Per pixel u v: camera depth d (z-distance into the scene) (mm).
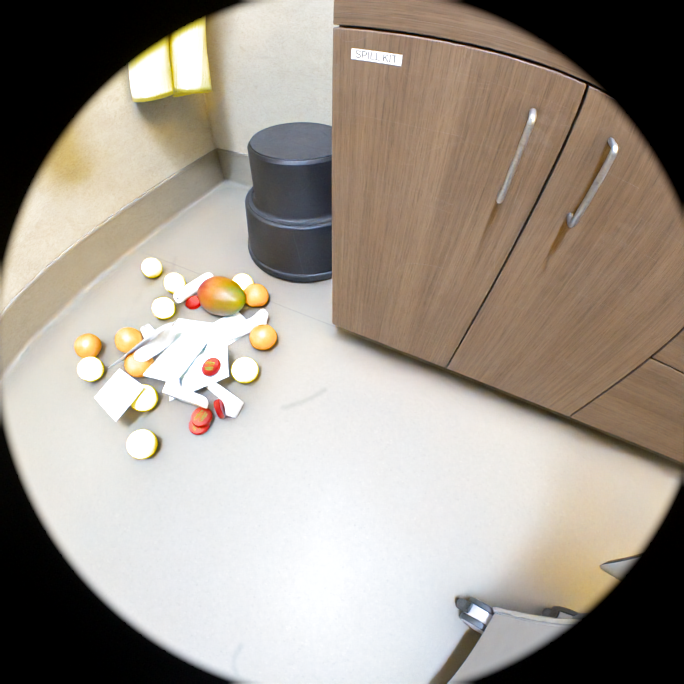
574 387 584
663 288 369
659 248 337
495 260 464
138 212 1022
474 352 635
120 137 845
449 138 364
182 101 986
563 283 440
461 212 431
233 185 1334
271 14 759
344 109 387
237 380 748
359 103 374
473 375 692
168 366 755
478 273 494
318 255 927
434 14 266
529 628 344
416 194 439
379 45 313
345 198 493
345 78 356
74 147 721
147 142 941
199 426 686
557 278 439
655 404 517
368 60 330
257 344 793
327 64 836
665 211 302
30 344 805
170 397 745
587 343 496
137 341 788
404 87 340
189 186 1185
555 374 582
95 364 731
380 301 640
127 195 959
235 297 846
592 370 533
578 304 453
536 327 521
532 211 390
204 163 1205
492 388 805
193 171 1171
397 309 636
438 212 446
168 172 1071
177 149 1063
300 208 838
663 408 513
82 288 929
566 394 608
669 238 321
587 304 446
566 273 427
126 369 728
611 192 324
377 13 285
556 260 420
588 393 578
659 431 559
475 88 311
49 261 795
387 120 378
